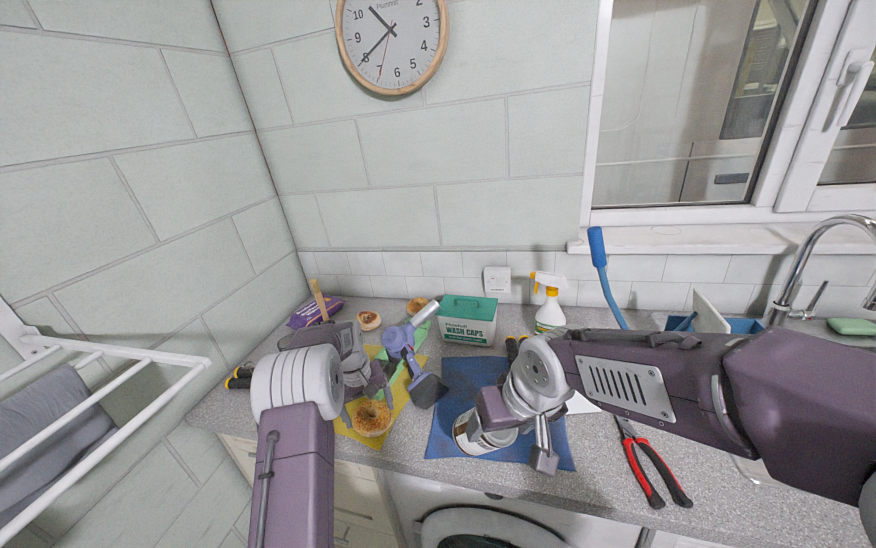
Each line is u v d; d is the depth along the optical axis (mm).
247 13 920
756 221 921
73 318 652
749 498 542
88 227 673
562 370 306
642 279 966
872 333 796
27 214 590
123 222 732
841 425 138
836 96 744
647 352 220
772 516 517
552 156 881
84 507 671
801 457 154
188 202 874
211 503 947
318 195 1145
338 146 1036
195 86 890
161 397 390
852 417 134
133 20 748
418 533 900
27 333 586
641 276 963
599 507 564
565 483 599
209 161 932
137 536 765
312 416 332
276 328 1184
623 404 247
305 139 1056
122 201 730
